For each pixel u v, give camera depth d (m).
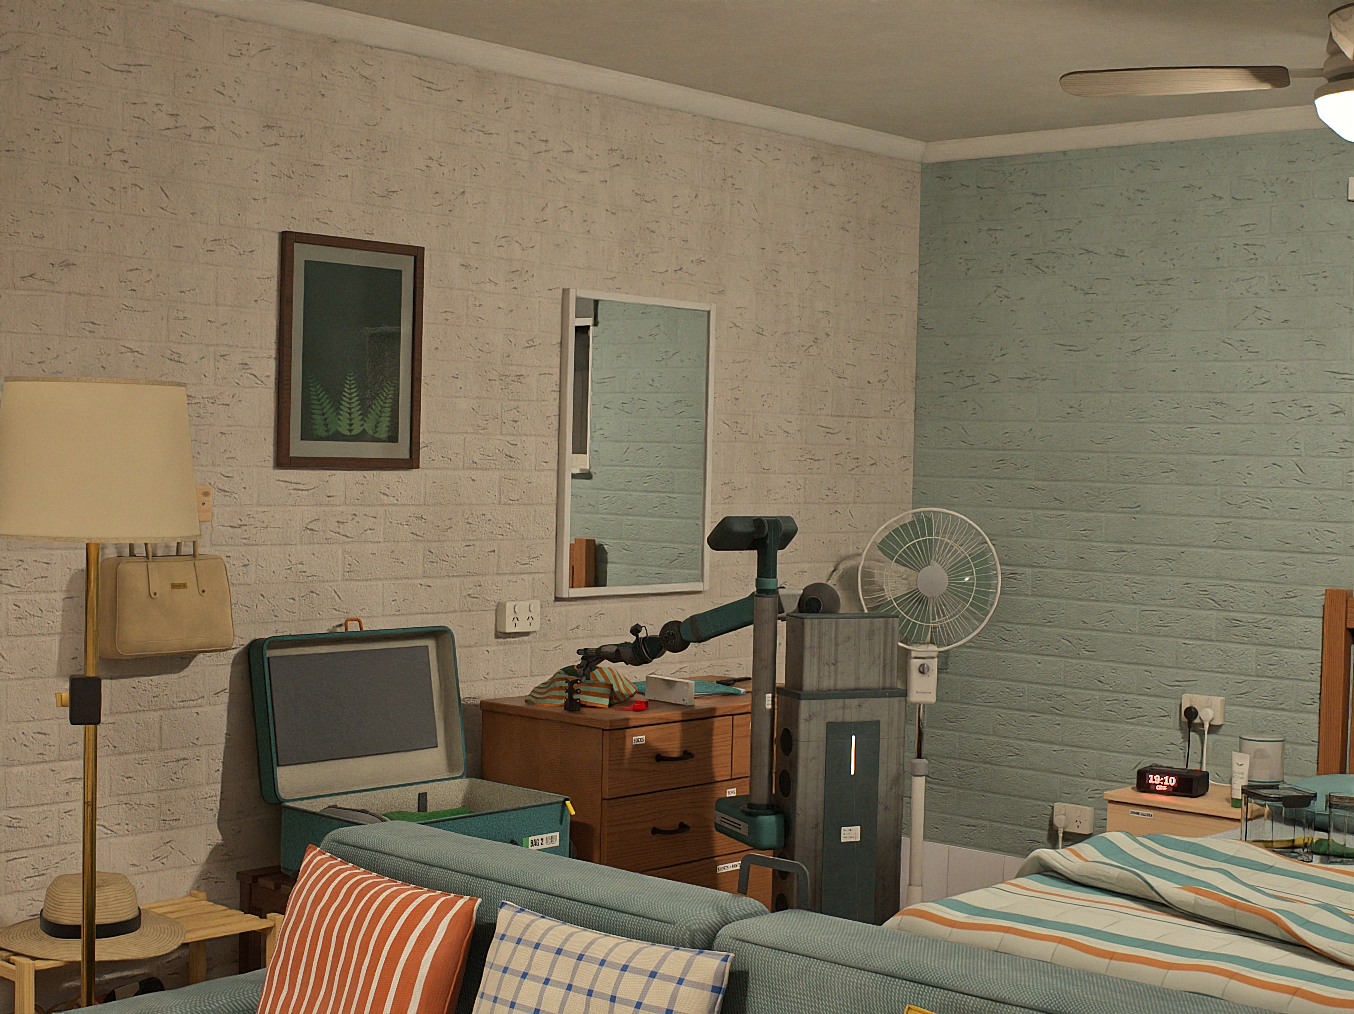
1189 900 3.726
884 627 4.365
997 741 5.942
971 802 6.005
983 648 5.976
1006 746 5.921
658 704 4.821
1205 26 4.317
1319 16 4.180
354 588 4.539
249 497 4.313
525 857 2.884
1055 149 5.786
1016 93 5.189
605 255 5.107
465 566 4.789
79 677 3.245
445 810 4.531
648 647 4.619
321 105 4.416
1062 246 5.788
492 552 4.852
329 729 4.424
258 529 4.334
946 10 4.245
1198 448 5.495
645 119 5.198
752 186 5.529
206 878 4.264
